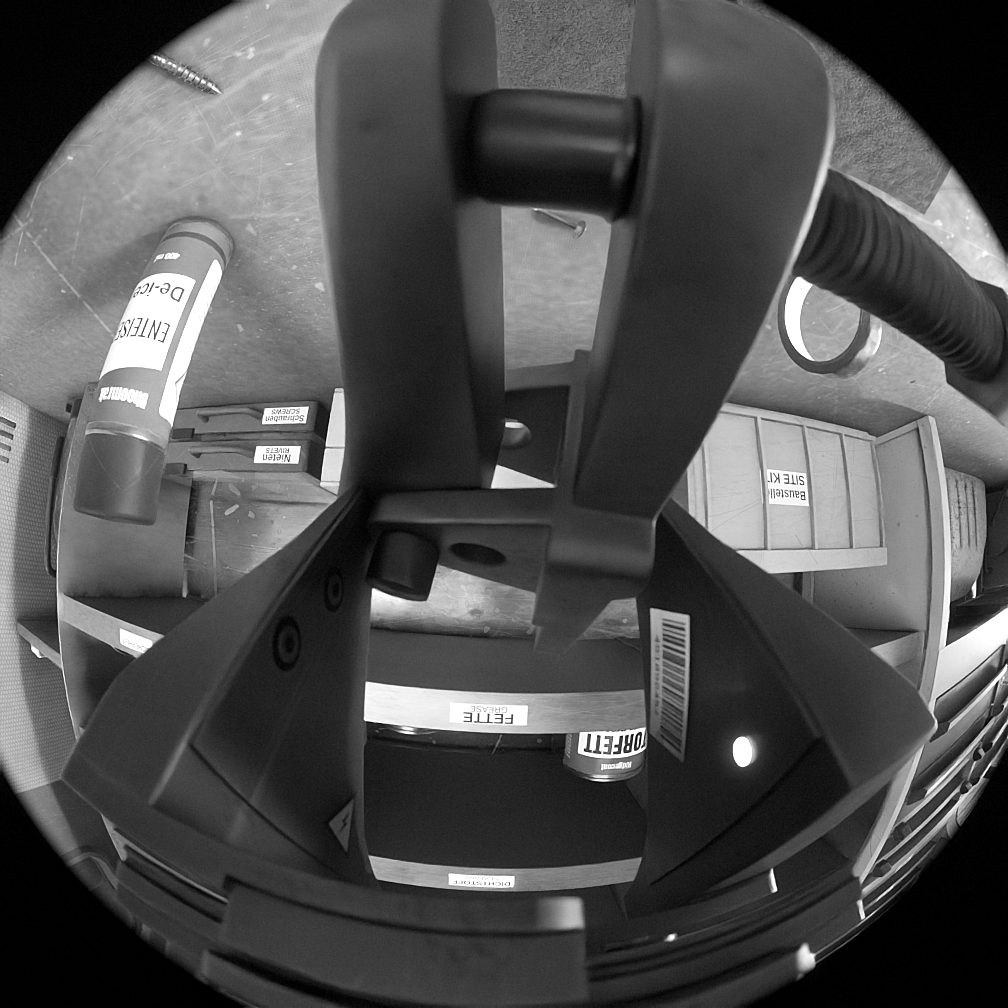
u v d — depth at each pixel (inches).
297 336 14.74
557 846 14.24
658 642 2.94
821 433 18.63
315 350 16.00
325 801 2.20
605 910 15.27
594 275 11.17
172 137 4.15
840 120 3.02
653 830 2.56
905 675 14.27
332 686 2.62
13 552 14.38
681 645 2.55
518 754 26.38
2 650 10.95
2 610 12.04
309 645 2.35
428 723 13.58
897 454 17.76
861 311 6.51
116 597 18.84
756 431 18.45
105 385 6.08
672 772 2.45
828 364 7.99
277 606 2.04
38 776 9.59
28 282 5.49
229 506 29.03
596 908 15.61
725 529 17.63
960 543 20.57
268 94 4.17
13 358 9.29
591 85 4.63
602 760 15.20
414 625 27.90
